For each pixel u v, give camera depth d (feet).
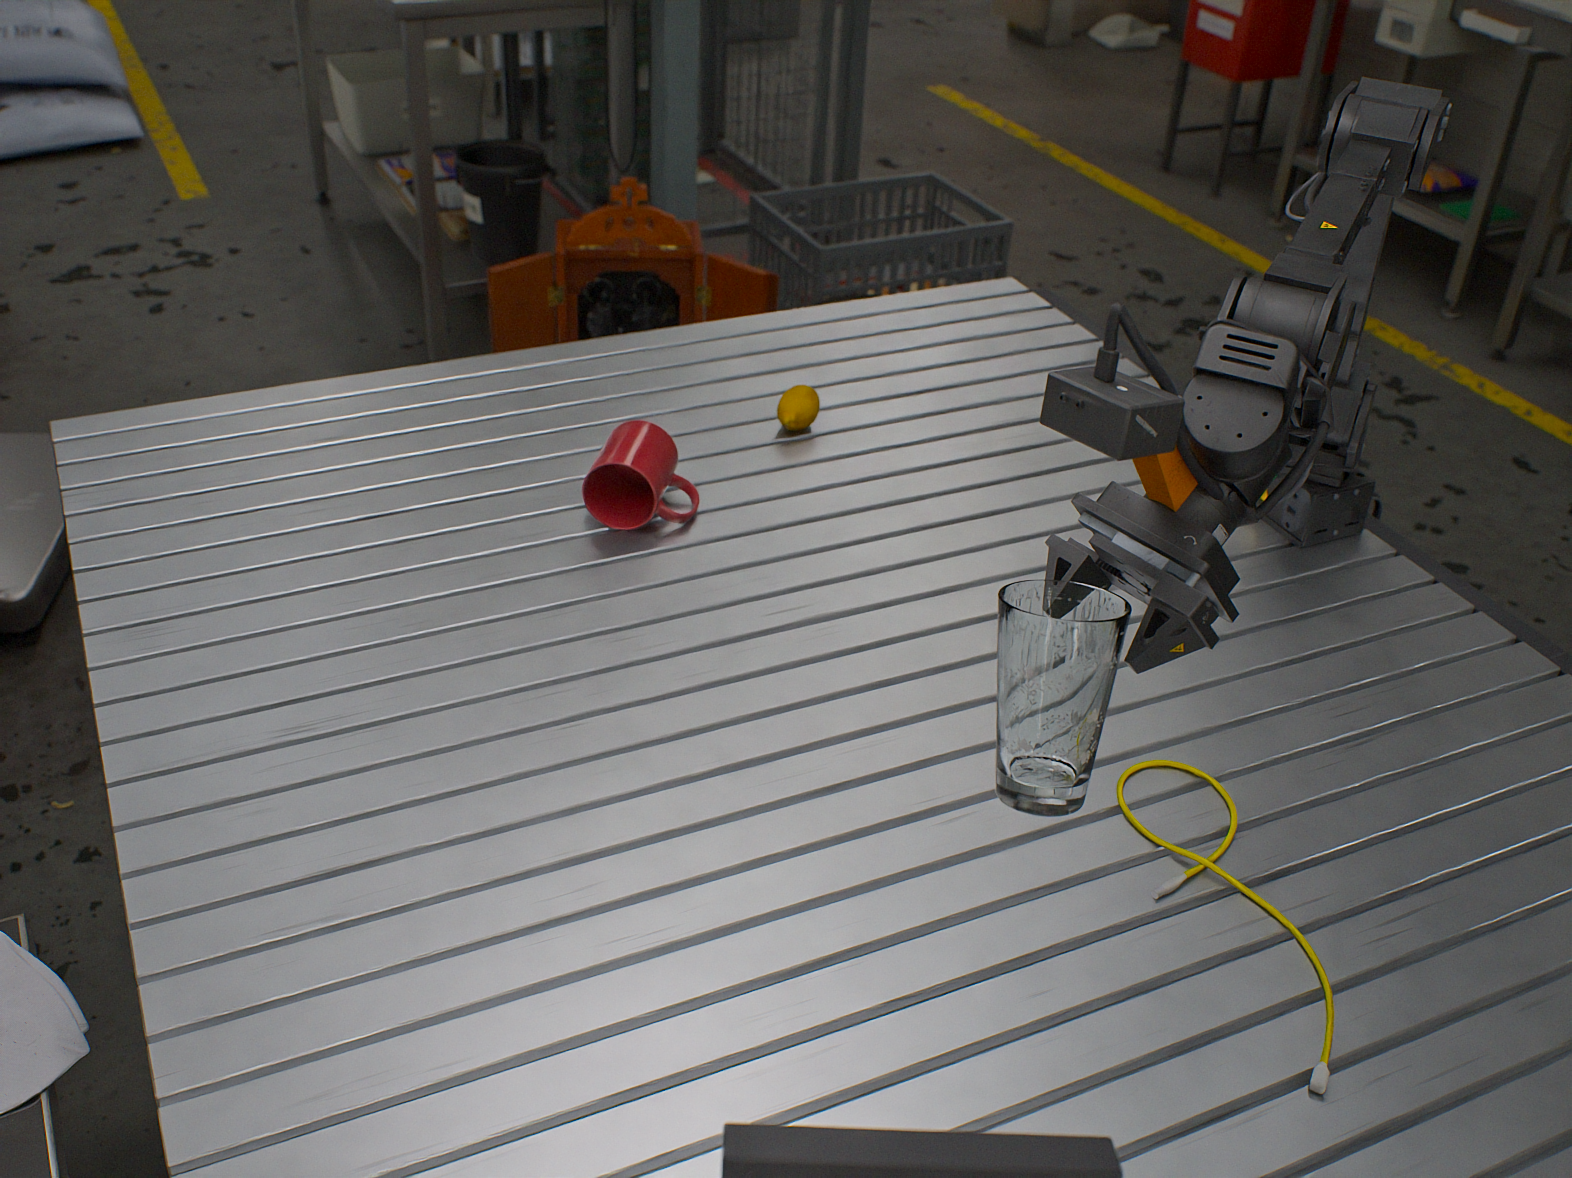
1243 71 15.304
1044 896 3.999
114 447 5.688
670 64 10.849
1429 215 13.680
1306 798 4.364
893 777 4.360
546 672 4.686
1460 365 12.875
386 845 4.042
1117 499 3.146
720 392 6.273
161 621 4.841
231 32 19.531
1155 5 21.717
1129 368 6.638
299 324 12.494
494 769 4.310
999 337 6.838
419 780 4.257
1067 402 2.888
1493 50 13.596
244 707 4.482
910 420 6.147
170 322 12.422
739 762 4.387
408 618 4.884
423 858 4.009
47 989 3.952
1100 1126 3.416
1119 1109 3.456
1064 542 3.247
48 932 7.045
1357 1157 3.375
